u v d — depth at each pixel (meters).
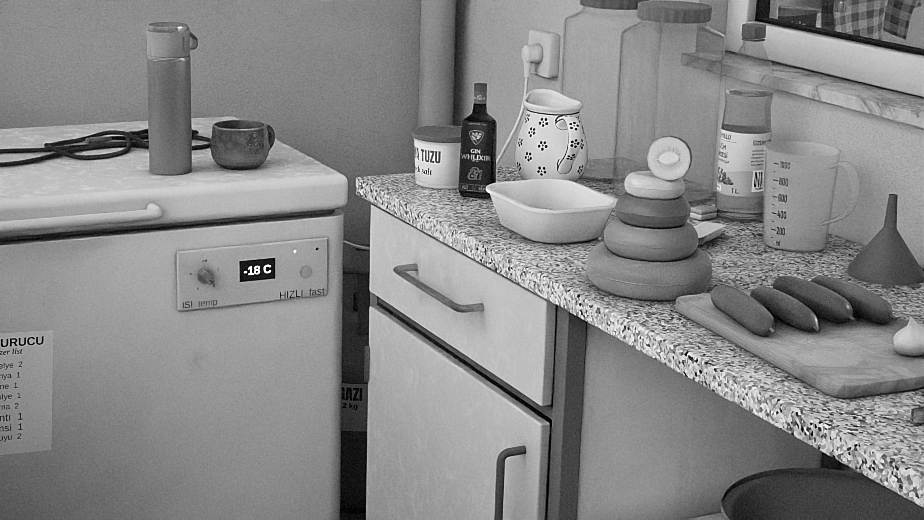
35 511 2.590
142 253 2.562
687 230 2.017
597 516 2.209
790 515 2.173
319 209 2.680
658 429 2.219
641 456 2.217
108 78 3.133
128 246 2.548
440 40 3.329
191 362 2.647
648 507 2.246
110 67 3.130
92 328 2.556
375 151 3.433
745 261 2.197
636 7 2.608
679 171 1.988
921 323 1.947
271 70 3.281
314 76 3.327
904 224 2.242
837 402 1.671
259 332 2.689
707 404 2.247
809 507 2.179
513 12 3.190
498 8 3.245
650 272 1.983
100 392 2.589
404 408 2.559
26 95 3.070
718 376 1.762
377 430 2.667
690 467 2.262
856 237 2.335
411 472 2.558
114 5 3.103
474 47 3.354
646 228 2.004
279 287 2.679
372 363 2.660
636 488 2.227
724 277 2.116
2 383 2.511
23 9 3.027
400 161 3.466
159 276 2.584
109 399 2.599
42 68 3.071
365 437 3.214
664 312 1.957
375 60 3.380
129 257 2.554
